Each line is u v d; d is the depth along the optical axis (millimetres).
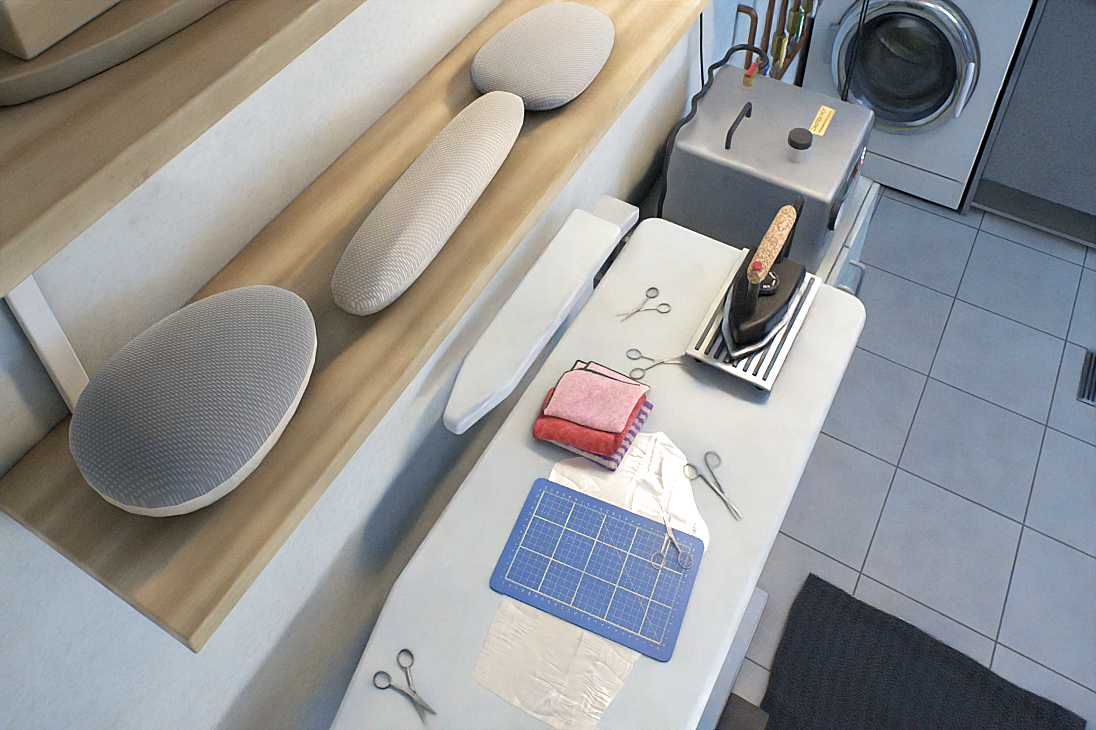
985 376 2653
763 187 1780
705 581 1273
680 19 1202
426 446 1483
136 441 693
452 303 888
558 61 1089
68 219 468
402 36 1068
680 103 2075
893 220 3077
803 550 2313
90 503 753
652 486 1370
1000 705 2055
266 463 775
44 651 881
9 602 823
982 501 2393
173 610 693
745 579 1274
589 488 1370
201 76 529
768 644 2161
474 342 1516
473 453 1667
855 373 2668
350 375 833
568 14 1160
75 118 505
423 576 1285
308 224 963
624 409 1408
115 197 490
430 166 923
